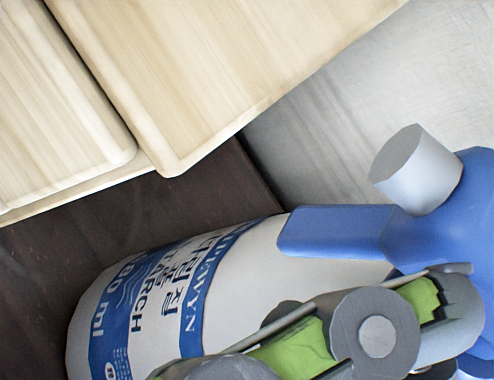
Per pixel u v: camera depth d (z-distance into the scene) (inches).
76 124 13.16
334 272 14.52
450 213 11.53
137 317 16.68
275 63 13.81
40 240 18.67
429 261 11.79
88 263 18.96
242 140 21.20
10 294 18.35
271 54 13.80
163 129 13.08
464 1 16.24
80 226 18.98
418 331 9.99
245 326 14.79
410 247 11.88
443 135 17.86
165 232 19.60
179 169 13.14
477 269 11.62
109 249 19.14
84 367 17.90
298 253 13.59
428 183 11.53
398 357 9.91
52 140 13.70
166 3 13.30
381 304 9.91
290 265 14.82
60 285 18.71
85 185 14.77
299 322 10.01
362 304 9.86
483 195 11.61
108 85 13.00
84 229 19.00
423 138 11.55
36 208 15.97
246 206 20.31
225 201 20.15
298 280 14.65
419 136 11.56
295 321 10.02
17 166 14.60
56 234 18.79
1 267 18.34
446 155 11.65
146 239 19.44
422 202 11.62
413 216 11.83
